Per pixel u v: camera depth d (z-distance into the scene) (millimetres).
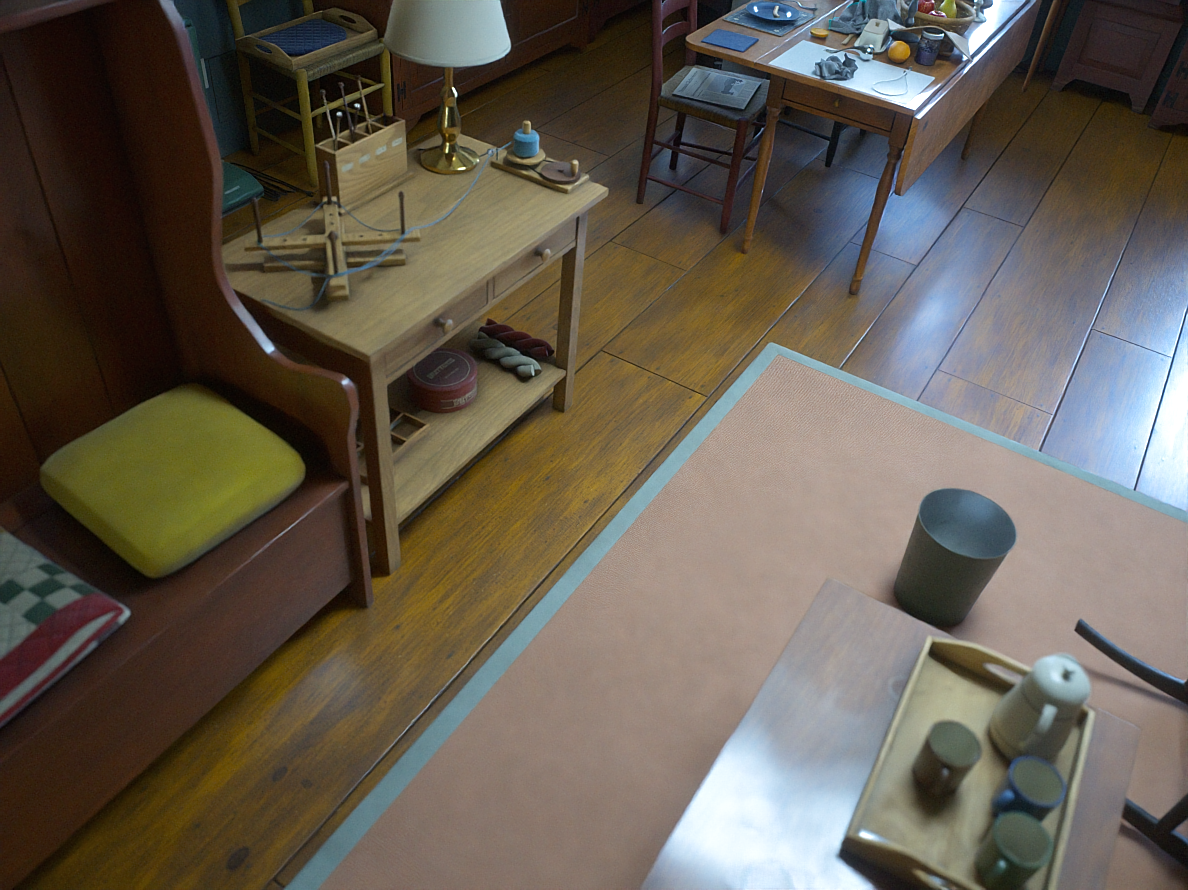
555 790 2041
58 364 1929
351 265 2140
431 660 2263
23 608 1696
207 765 2027
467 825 1970
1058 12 5234
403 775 2038
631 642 2336
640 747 2130
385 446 2173
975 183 4334
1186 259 3970
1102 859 1525
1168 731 2260
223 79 3834
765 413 3014
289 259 2119
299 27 3832
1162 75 5207
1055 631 2458
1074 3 5253
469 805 2002
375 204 2357
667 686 2252
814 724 1671
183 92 1673
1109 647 2303
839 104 3177
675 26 3719
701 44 3246
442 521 2588
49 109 1696
